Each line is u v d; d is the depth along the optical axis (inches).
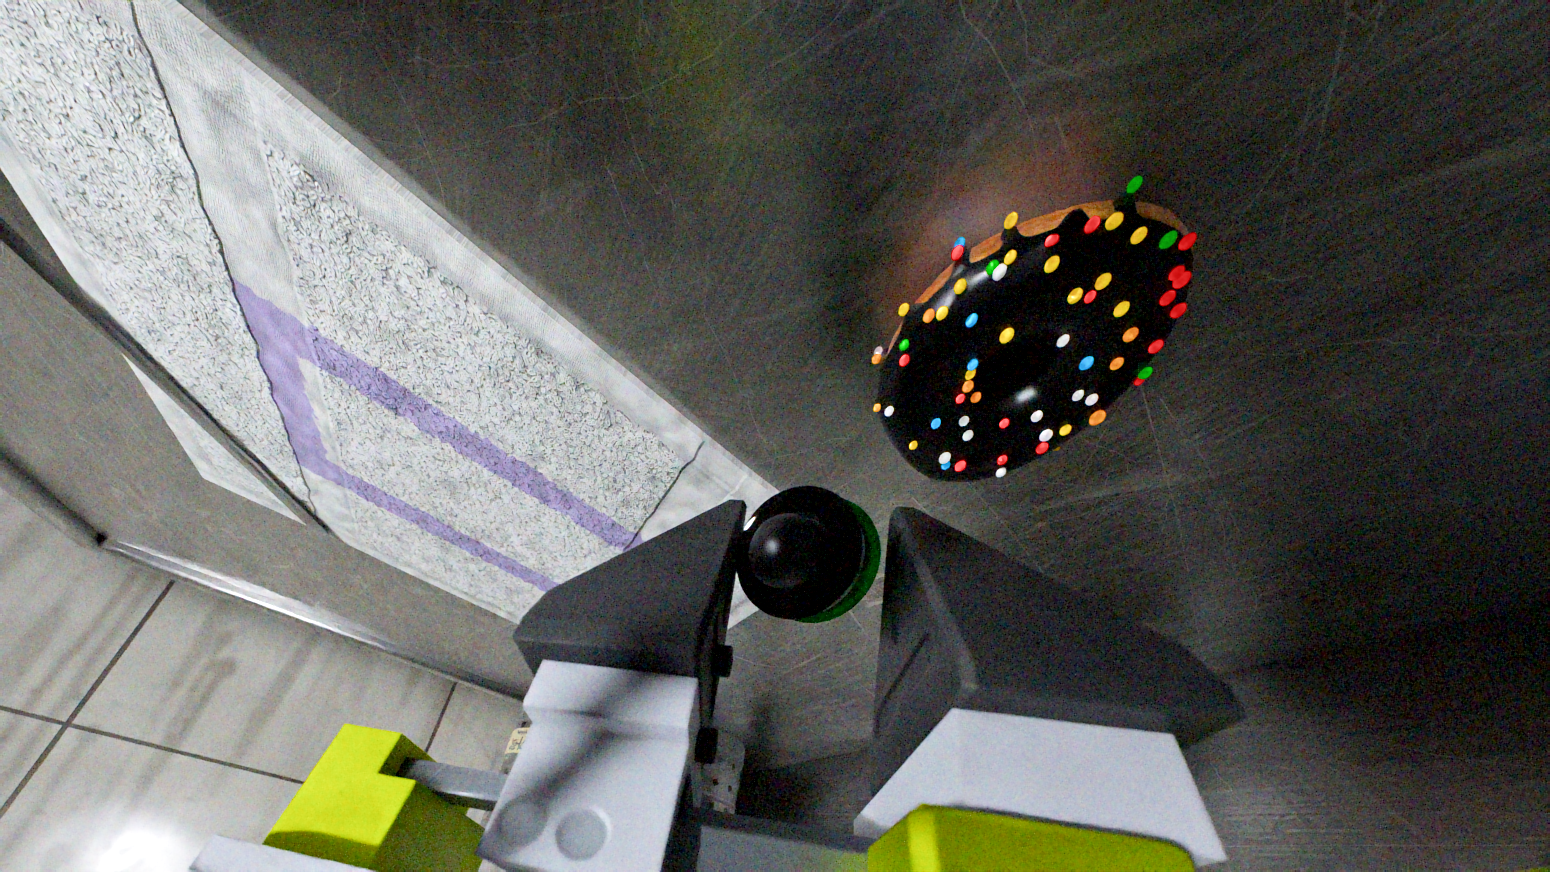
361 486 8.69
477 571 10.56
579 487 7.49
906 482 6.27
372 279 5.26
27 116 4.57
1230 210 3.55
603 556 9.02
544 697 2.22
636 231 4.46
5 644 13.32
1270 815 7.35
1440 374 4.13
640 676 2.24
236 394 7.28
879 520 6.95
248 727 15.46
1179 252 3.34
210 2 3.72
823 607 3.03
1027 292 3.63
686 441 6.28
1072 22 2.99
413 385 6.42
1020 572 2.56
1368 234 3.51
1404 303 3.79
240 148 4.43
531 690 2.25
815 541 2.44
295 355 6.40
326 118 4.21
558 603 2.42
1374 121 3.08
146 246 5.48
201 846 14.32
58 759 13.32
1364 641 7.02
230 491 10.05
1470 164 3.15
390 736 2.91
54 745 13.34
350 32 3.71
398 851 2.65
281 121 4.19
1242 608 6.96
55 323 6.97
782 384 5.46
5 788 12.75
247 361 6.66
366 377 6.47
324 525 10.17
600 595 2.48
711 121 3.72
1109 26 2.98
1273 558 6.11
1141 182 3.28
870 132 3.59
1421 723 6.42
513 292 5.06
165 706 14.62
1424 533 5.40
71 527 12.85
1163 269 3.40
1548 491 4.76
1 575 13.58
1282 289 3.87
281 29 3.77
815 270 4.43
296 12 3.67
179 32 3.82
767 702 14.09
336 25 3.69
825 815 16.61
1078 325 3.76
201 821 14.44
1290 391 4.48
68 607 14.09
